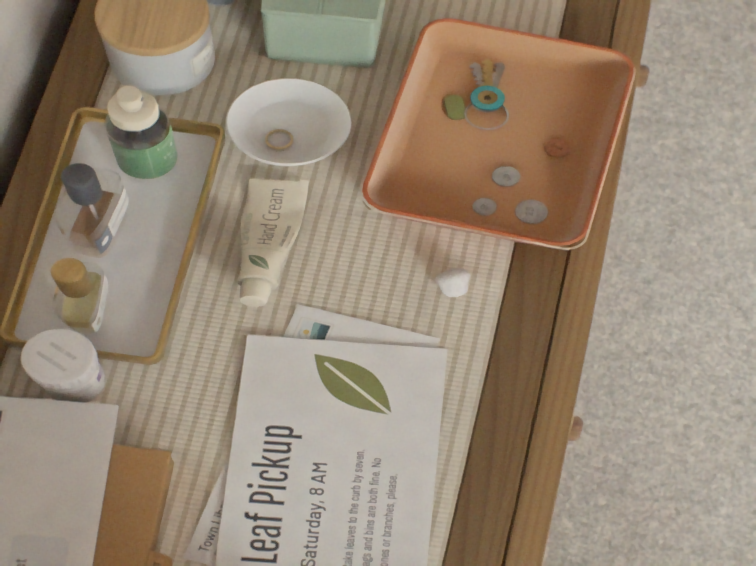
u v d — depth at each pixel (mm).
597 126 1225
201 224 1189
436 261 1181
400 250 1184
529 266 1181
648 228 2032
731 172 2069
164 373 1139
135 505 1059
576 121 1228
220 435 1121
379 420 1124
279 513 1095
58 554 1042
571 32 1267
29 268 1162
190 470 1110
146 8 1163
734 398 1940
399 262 1180
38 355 1061
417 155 1212
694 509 1880
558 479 1114
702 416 1929
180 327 1154
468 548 1092
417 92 1232
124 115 1094
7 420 1079
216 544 1087
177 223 1183
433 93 1235
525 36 1229
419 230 1191
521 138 1221
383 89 1241
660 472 1899
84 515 1054
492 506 1105
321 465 1110
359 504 1099
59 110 1226
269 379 1135
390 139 1199
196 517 1096
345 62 1239
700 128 2095
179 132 1215
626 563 1851
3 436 1075
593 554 1855
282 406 1127
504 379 1144
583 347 1155
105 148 1208
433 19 1269
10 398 1086
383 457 1113
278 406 1127
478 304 1168
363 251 1183
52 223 1181
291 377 1136
